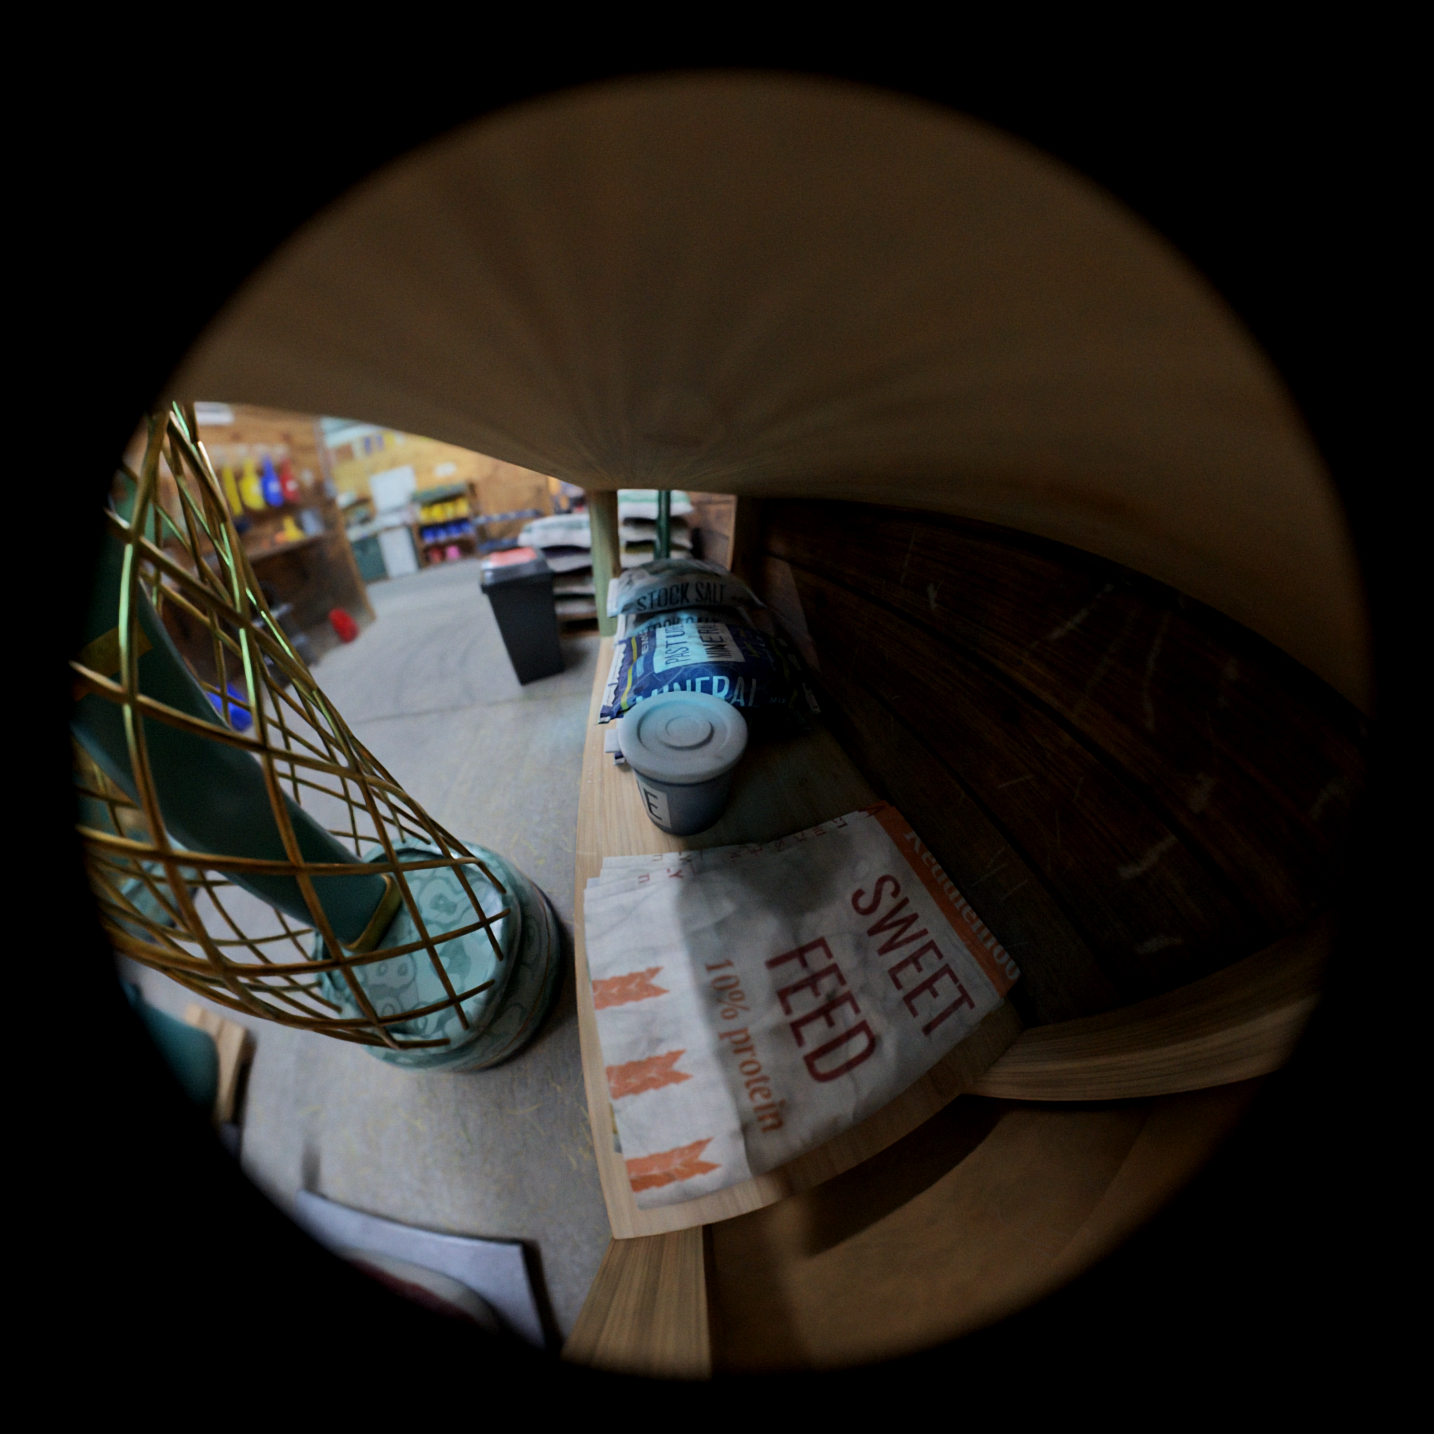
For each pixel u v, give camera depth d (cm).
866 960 23.7
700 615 64.0
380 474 268.8
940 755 36.6
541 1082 26.0
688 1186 8.5
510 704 99.5
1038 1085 10.4
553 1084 26.3
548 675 115.2
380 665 116.3
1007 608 24.2
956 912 26.2
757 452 18.4
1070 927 17.4
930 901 27.5
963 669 31.0
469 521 371.4
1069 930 17.4
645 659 45.5
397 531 309.8
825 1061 16.3
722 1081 15.3
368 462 245.3
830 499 44.8
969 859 30.9
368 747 71.9
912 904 27.4
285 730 17.6
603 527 67.5
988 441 6.8
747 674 43.7
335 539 117.1
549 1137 19.7
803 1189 9.7
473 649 133.7
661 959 22.5
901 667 41.0
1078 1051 9.4
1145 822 12.4
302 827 16.9
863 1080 14.7
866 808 38.6
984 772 29.2
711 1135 11.9
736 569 85.0
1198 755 8.6
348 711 84.3
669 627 54.8
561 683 113.0
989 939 23.1
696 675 42.2
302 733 68.8
